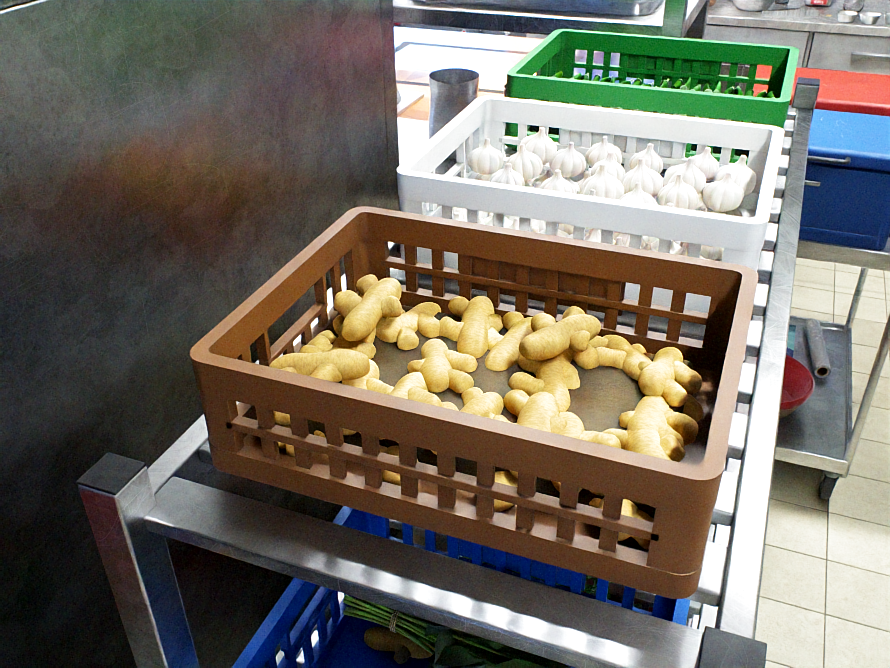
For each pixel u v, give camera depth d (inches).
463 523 24.90
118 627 48.74
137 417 46.73
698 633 22.84
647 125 43.85
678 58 56.81
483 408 27.35
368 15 62.87
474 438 23.02
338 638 41.10
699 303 35.42
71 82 37.93
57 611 43.69
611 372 29.74
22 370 38.47
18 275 37.23
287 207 57.32
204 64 46.32
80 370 41.92
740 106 45.95
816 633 86.39
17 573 40.57
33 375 39.13
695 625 60.91
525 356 28.84
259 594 64.27
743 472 28.08
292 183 57.33
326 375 27.33
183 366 49.79
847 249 84.55
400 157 84.13
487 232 32.75
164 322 47.35
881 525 98.66
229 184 50.61
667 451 25.39
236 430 26.66
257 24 50.16
